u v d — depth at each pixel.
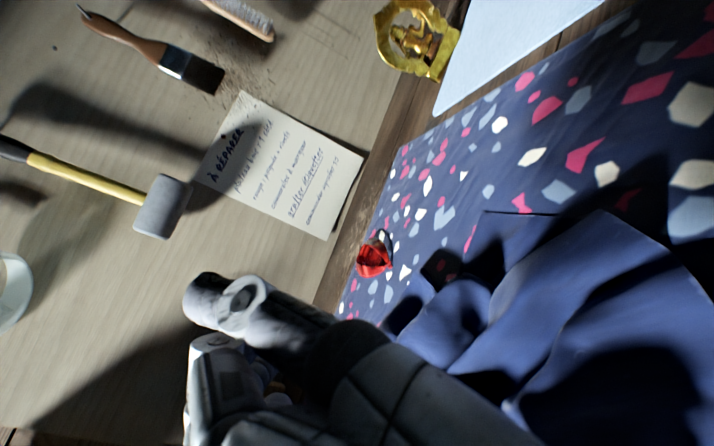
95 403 0.507
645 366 0.115
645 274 0.126
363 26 0.692
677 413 0.102
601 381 0.119
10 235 0.481
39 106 0.498
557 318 0.152
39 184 0.495
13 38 0.491
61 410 0.493
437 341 0.186
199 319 0.092
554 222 0.180
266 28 0.581
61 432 0.492
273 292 0.083
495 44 0.337
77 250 0.507
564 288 0.145
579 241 0.134
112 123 0.530
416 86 0.559
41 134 0.498
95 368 0.509
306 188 0.633
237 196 0.590
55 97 0.506
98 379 0.510
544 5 0.280
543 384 0.124
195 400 0.071
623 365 0.119
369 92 0.690
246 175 0.597
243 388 0.072
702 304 0.107
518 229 0.203
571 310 0.150
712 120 0.131
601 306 0.127
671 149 0.141
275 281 0.608
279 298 0.081
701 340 0.107
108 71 0.531
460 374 0.176
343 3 0.678
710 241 0.117
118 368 0.519
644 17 0.182
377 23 0.422
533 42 0.273
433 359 0.188
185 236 0.560
